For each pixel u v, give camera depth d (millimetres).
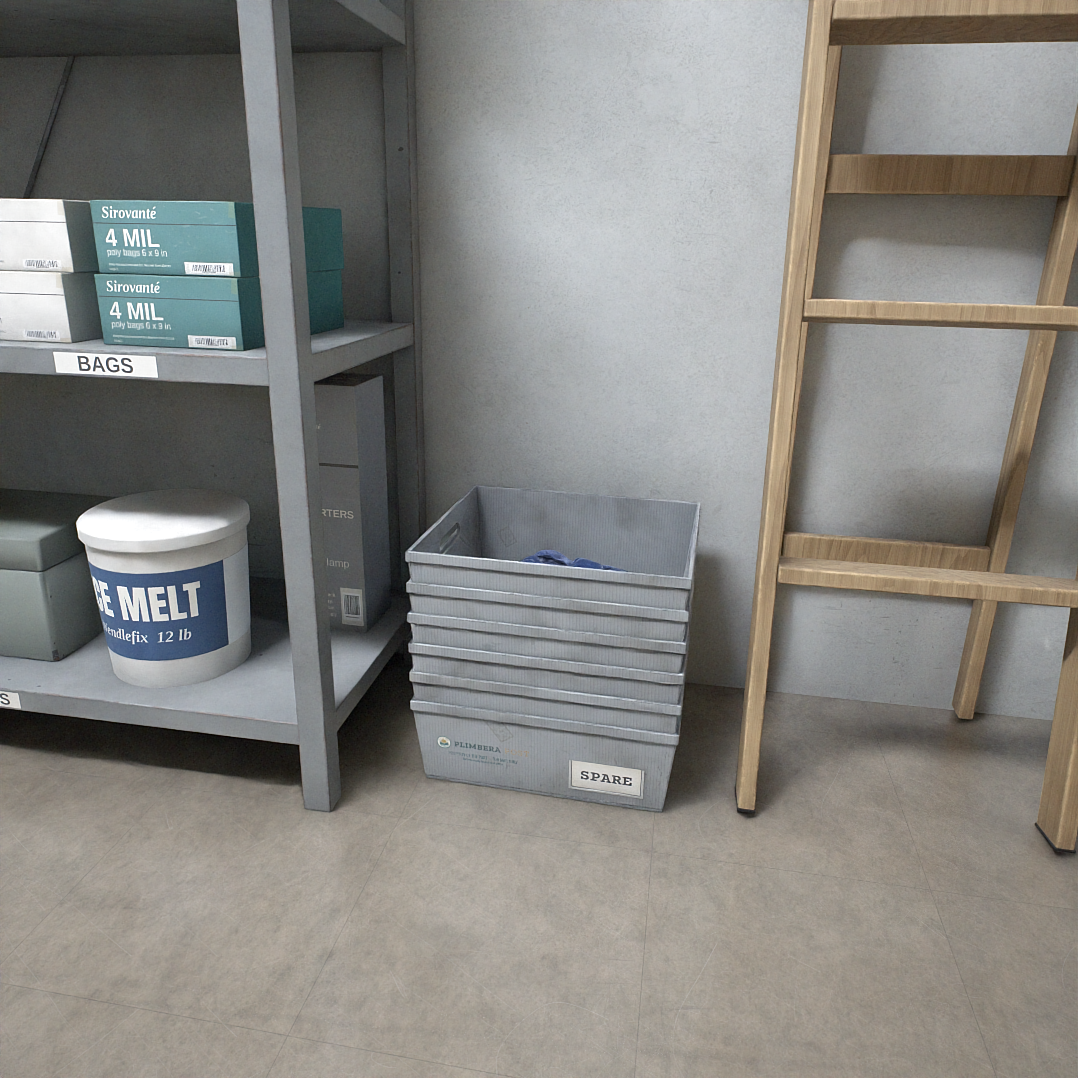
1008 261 1097
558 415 1267
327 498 1190
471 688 1044
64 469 1450
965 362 1144
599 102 1123
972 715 1258
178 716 1045
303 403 887
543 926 883
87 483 1451
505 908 905
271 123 798
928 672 1291
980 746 1211
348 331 1110
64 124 1260
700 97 1100
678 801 1081
